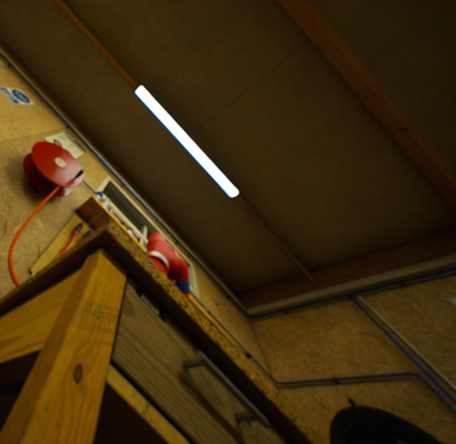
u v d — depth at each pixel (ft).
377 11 4.285
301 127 5.397
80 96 7.064
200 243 7.613
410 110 4.645
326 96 5.019
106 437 0.831
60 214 3.711
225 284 7.592
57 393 0.547
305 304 5.986
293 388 5.025
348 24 4.481
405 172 5.052
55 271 1.309
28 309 1.300
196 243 7.667
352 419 3.823
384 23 4.313
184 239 7.593
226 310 6.149
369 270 5.659
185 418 0.775
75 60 6.676
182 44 5.585
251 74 5.336
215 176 5.911
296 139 5.525
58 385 0.559
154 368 0.822
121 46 6.089
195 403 0.853
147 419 0.683
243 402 0.895
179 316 1.098
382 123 4.838
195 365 0.914
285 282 6.968
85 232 3.805
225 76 5.532
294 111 5.324
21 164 3.838
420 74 4.405
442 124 4.564
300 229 6.311
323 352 5.118
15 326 1.225
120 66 5.875
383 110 4.555
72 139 6.236
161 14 5.496
